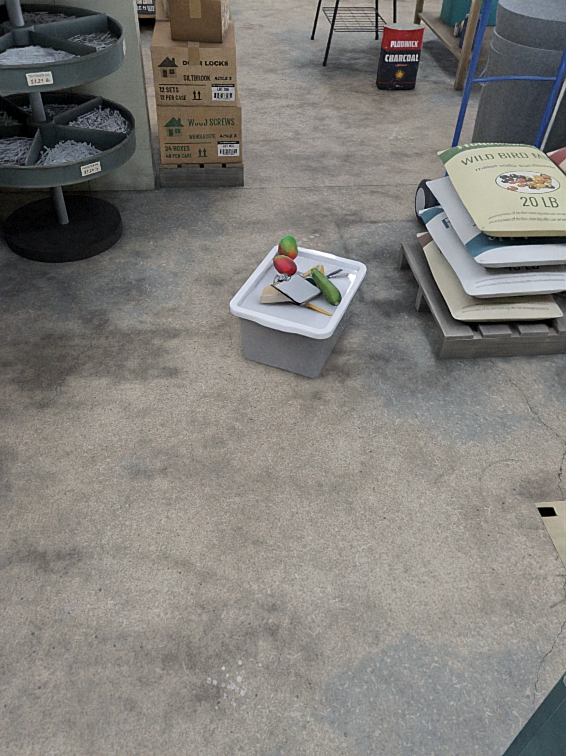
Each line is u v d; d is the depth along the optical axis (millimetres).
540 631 1531
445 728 1369
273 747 1331
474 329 2372
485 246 2026
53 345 2231
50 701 1384
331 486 1821
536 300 2185
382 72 4108
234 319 2371
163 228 2831
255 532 1702
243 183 3137
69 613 1525
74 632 1493
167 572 1609
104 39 2368
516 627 1536
